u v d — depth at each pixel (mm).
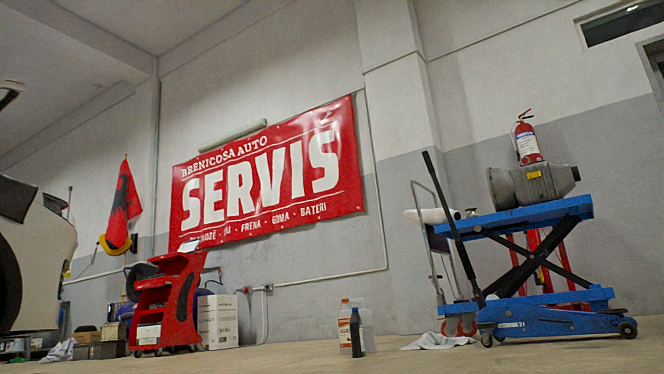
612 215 3155
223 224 5395
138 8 6065
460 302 2439
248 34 6025
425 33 4409
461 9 4238
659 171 3054
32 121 8792
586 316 1718
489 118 3836
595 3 3549
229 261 5238
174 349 4404
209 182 5709
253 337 4769
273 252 4882
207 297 4443
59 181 8278
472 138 3883
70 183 8004
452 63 4162
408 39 4199
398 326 3608
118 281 6441
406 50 4183
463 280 3546
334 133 4703
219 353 3519
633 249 3038
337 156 4592
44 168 8794
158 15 6238
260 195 5150
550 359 1271
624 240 3080
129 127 7260
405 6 4308
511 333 1838
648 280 2951
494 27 4002
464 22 4188
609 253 3113
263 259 4942
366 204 4345
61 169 8345
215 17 6393
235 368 2003
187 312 4185
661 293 2896
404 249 3733
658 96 3157
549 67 3644
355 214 4391
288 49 5498
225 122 5872
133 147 6822
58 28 5780
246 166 5378
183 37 6756
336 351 2486
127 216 6152
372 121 4219
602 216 3189
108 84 7791
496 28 3989
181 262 4565
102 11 6051
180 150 6303
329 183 4576
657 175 3055
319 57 5164
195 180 5875
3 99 2861
